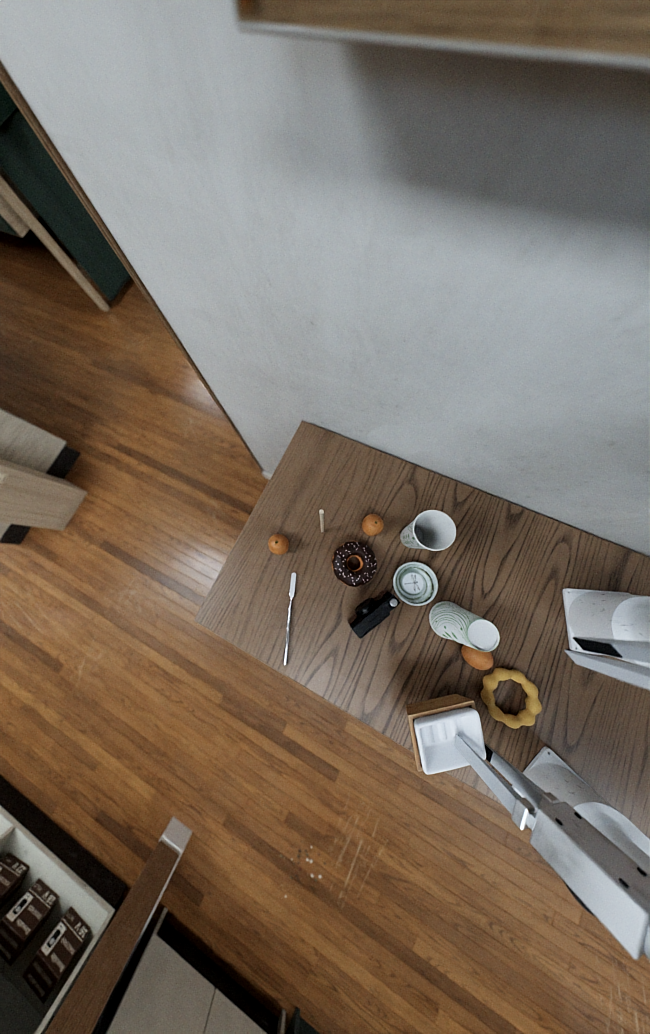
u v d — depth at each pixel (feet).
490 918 3.106
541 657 1.482
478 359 0.968
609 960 2.935
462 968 3.039
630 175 0.504
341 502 1.785
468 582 1.601
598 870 0.755
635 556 1.541
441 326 0.920
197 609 4.209
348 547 1.585
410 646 1.559
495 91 0.489
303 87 0.585
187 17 0.570
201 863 3.497
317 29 0.378
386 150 0.614
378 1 0.341
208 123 0.712
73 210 4.557
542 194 0.570
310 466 1.863
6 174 3.992
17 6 0.674
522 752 1.400
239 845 3.497
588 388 0.886
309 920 3.264
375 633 1.593
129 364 5.400
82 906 3.232
